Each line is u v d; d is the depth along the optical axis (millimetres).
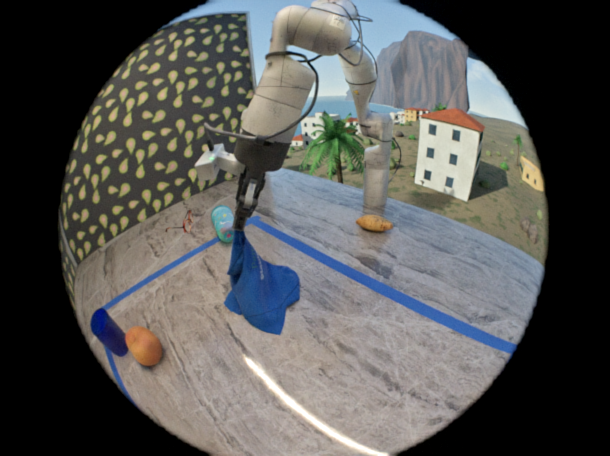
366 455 165
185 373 313
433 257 523
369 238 622
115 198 723
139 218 848
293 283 480
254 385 305
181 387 285
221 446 185
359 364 326
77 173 504
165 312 440
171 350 354
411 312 399
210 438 197
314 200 849
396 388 273
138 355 274
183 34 594
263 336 392
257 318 397
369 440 197
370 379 298
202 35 674
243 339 387
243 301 404
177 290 502
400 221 679
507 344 244
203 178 267
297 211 788
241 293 405
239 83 965
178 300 474
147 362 284
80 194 555
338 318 415
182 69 716
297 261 570
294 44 213
